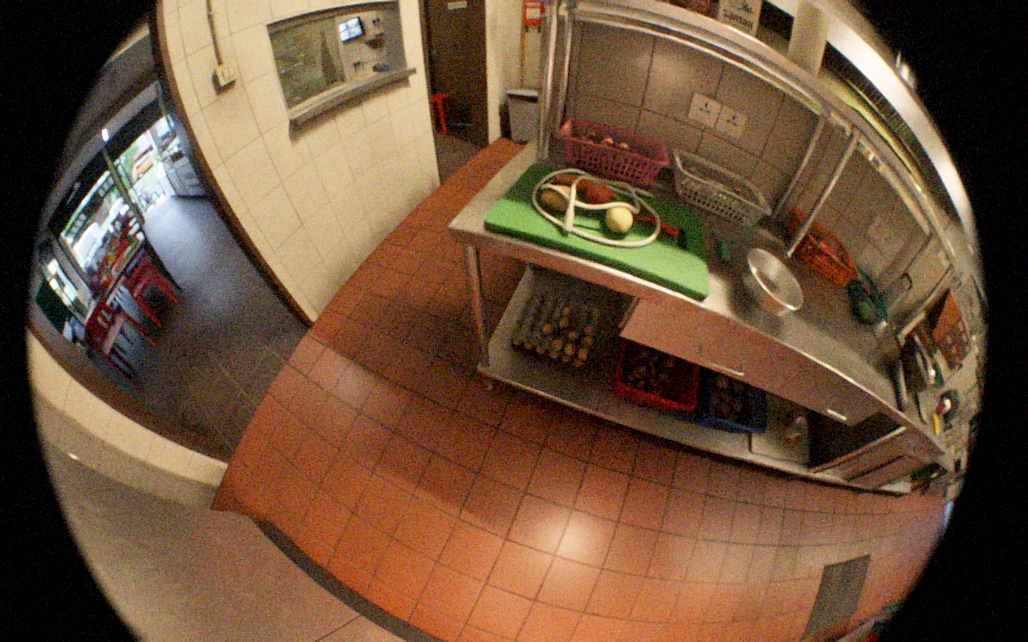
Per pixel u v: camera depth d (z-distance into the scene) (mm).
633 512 950
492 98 2320
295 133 876
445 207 2003
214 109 459
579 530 925
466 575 830
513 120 2533
